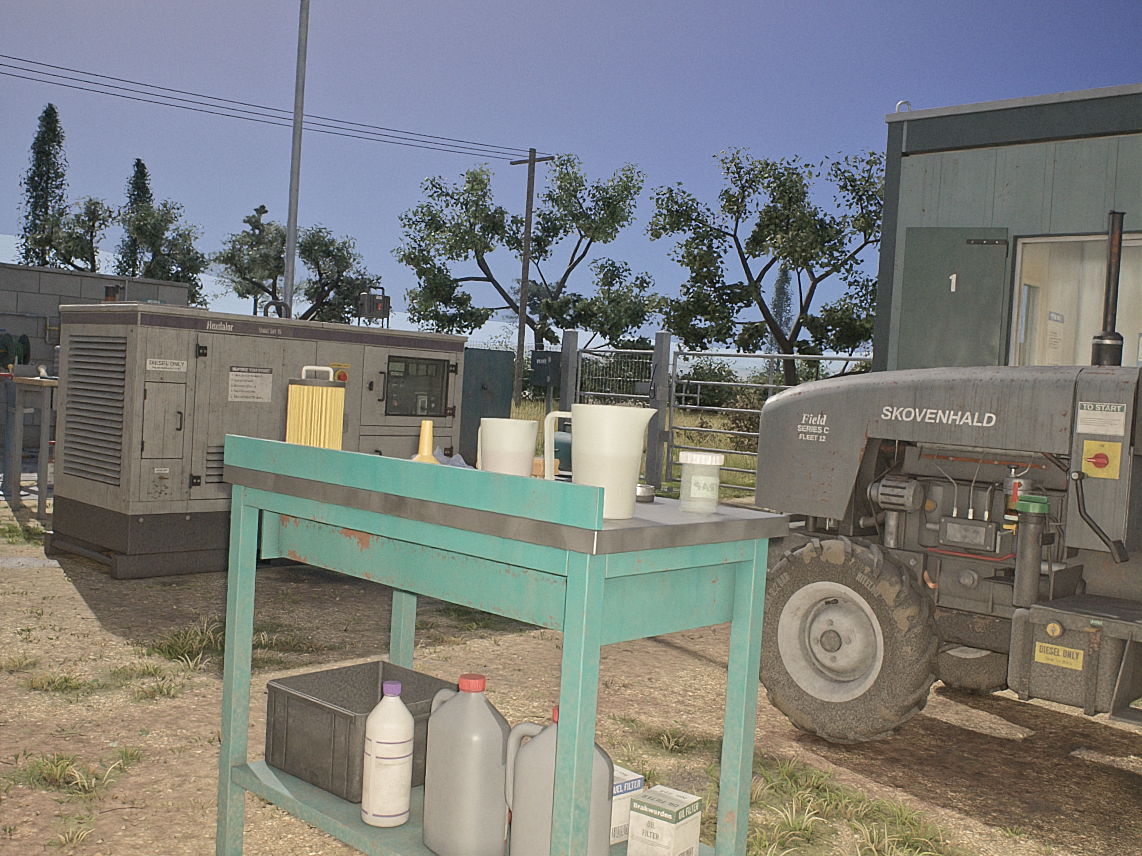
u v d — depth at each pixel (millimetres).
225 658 2268
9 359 11590
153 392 5271
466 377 12377
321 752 2161
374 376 6190
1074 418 3156
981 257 5857
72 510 5649
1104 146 5543
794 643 3478
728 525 1813
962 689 4120
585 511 1595
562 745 1632
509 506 1700
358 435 6140
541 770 1726
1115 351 3599
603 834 1729
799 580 3430
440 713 1910
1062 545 3293
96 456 5470
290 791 2143
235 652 2246
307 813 2075
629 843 1920
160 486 5329
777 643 3486
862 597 3291
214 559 5572
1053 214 5711
